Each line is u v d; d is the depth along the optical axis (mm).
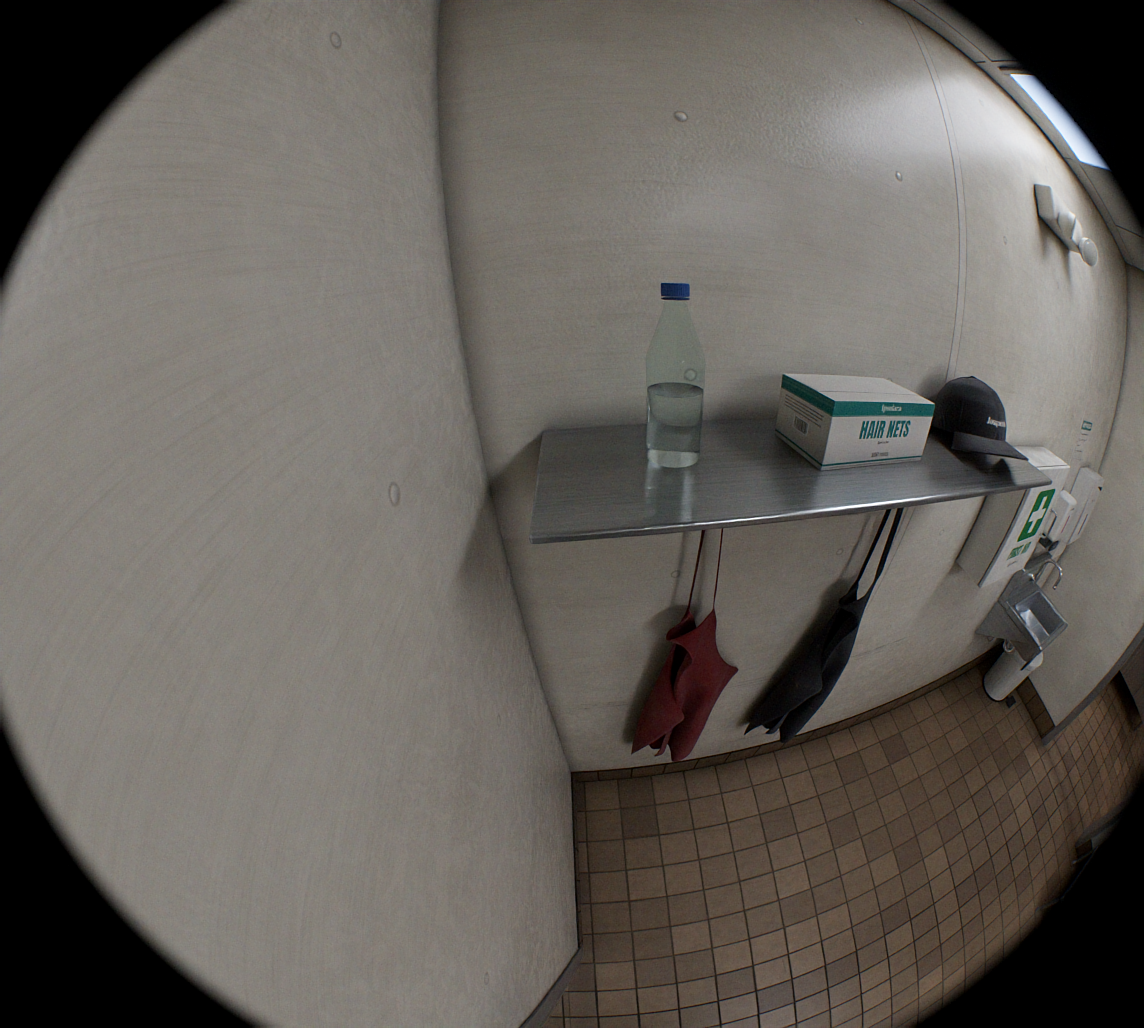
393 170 239
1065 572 956
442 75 263
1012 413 561
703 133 338
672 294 355
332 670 181
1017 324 429
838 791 1228
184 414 93
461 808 308
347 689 191
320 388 194
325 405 200
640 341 516
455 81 274
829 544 750
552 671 945
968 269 392
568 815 1140
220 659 102
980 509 733
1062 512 693
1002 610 1022
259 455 143
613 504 396
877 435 408
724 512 370
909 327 482
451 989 118
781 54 224
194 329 91
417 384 349
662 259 450
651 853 1172
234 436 125
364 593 234
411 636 295
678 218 416
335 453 212
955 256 385
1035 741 825
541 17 208
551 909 551
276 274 137
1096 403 490
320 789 136
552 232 426
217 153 59
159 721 59
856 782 1234
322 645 178
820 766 1373
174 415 88
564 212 410
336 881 107
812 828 1109
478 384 540
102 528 53
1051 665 937
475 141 339
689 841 1197
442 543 398
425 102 258
